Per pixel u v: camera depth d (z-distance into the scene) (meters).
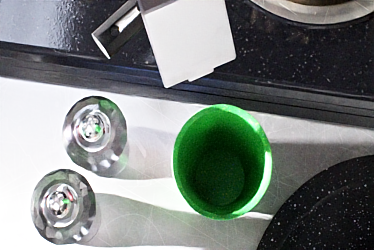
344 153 0.905
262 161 0.817
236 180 0.896
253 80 0.917
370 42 0.920
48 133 0.912
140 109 0.914
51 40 0.925
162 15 0.600
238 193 0.894
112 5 0.929
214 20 0.617
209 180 0.896
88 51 0.923
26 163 0.908
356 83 0.914
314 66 0.917
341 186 0.886
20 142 0.911
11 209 0.902
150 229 0.897
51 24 0.927
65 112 0.914
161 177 0.904
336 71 0.916
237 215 0.793
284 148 0.906
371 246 0.861
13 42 0.925
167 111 0.913
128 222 0.898
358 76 0.915
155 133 0.910
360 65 0.917
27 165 0.908
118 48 0.792
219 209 0.849
